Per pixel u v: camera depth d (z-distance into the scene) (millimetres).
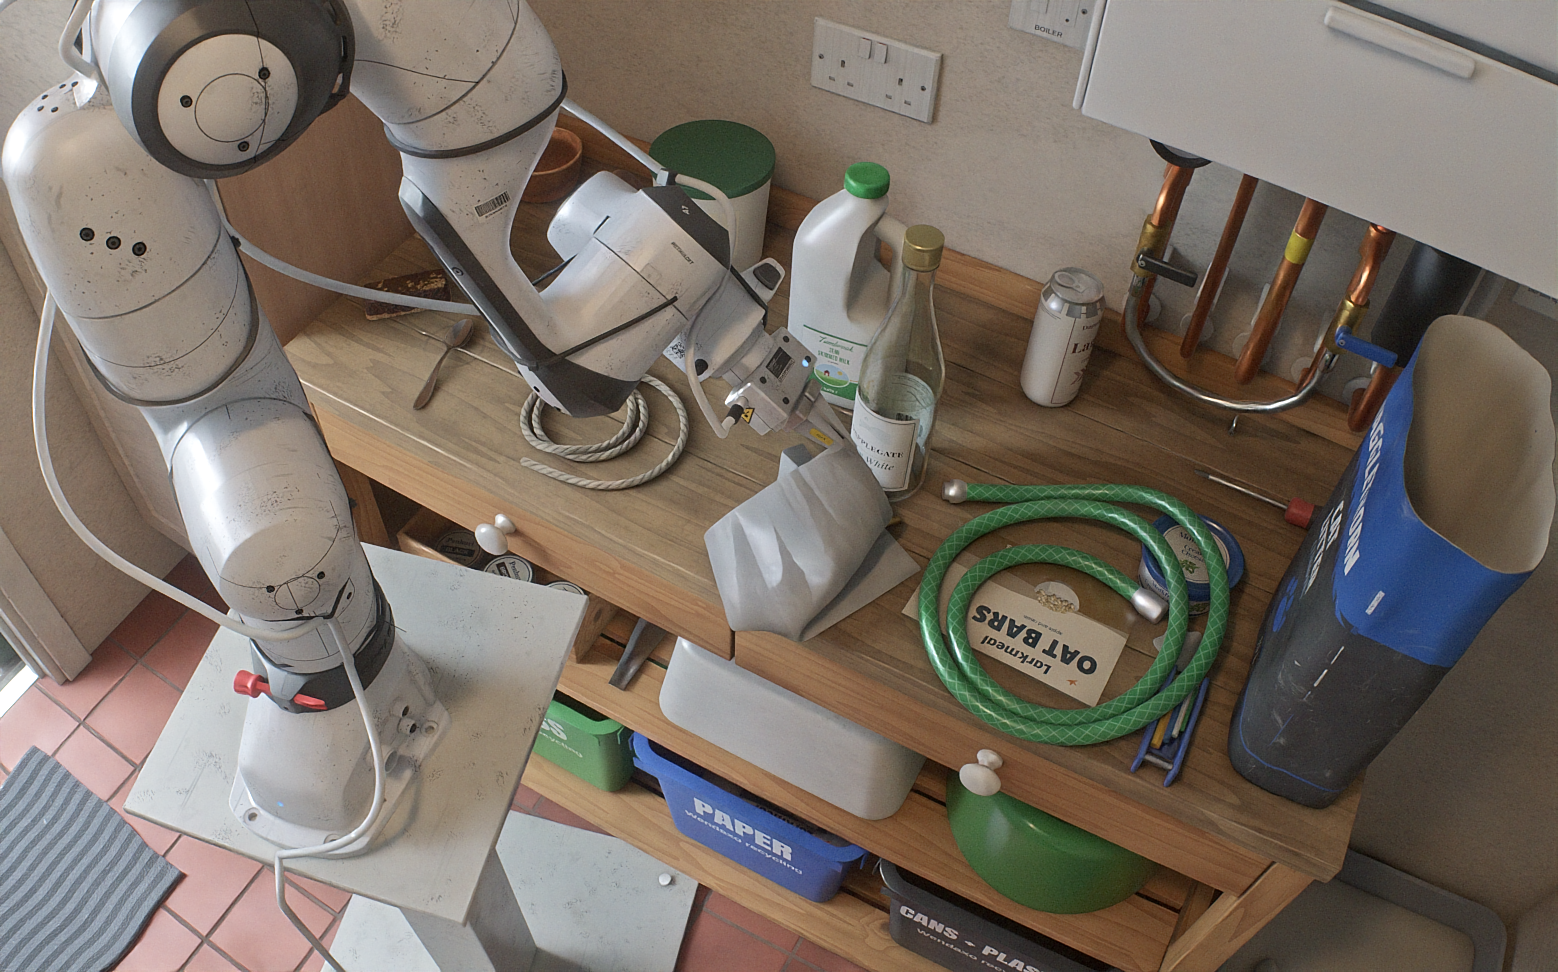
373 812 885
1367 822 1672
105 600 1949
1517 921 1639
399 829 958
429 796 980
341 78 607
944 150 1273
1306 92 733
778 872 1665
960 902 1703
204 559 708
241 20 490
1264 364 1248
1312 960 1654
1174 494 1184
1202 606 1066
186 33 478
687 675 1371
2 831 1707
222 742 998
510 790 989
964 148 1259
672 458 1177
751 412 976
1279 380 1238
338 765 916
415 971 1628
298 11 515
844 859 1461
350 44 557
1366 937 1677
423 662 1066
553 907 1712
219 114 502
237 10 489
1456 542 925
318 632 860
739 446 1201
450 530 1585
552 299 843
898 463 1114
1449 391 895
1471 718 1426
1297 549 1142
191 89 489
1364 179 752
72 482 1785
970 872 1327
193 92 490
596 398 848
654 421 1219
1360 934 1680
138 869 1693
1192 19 741
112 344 616
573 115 1509
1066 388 1225
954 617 1051
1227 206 1146
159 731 1867
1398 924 1689
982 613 1077
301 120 541
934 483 1180
